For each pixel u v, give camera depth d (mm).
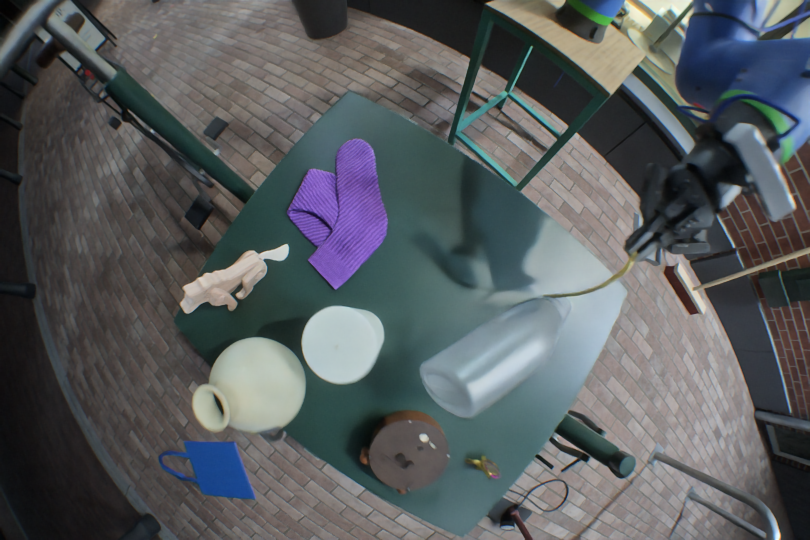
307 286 401
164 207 1135
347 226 399
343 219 400
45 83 1555
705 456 930
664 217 201
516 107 1176
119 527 897
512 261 403
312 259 400
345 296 399
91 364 1041
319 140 427
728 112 106
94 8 1865
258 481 990
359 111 433
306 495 984
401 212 412
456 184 416
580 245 406
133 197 1151
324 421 379
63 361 1040
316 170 406
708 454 931
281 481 992
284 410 264
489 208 412
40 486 870
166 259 1103
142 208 1139
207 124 1188
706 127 132
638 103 730
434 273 402
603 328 391
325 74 1205
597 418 1008
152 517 921
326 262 400
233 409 212
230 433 1015
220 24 1319
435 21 1098
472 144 1005
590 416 1009
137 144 1197
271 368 264
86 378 1031
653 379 1018
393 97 1180
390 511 976
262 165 1146
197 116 1200
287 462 1003
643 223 227
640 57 432
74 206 1167
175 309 1077
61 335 1060
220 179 481
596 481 966
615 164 1109
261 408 241
